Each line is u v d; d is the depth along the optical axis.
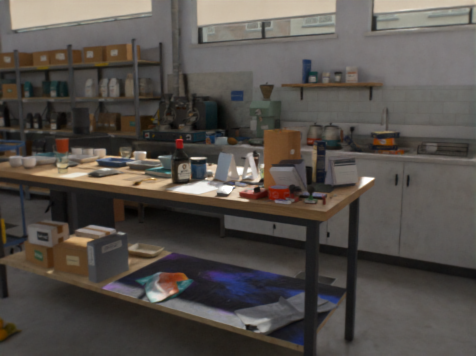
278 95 4.499
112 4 5.511
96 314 2.878
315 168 2.311
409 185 3.434
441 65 3.734
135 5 5.336
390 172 3.491
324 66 4.231
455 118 3.732
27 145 6.075
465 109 3.685
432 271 3.508
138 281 2.658
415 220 3.451
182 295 2.480
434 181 3.340
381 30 4.042
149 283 2.621
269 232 4.111
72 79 5.277
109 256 2.711
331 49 4.174
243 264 3.701
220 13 4.784
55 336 2.619
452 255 3.354
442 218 3.351
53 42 6.023
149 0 5.223
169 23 5.039
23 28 6.393
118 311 2.916
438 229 3.377
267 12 4.516
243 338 2.582
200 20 4.920
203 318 2.237
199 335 2.618
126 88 5.016
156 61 5.065
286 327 2.131
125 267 2.824
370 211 3.616
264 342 2.539
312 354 1.954
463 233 3.293
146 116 5.205
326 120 4.290
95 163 3.046
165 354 2.430
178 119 4.781
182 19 4.944
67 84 6.008
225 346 2.502
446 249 3.369
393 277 3.414
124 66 5.415
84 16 5.774
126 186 2.278
